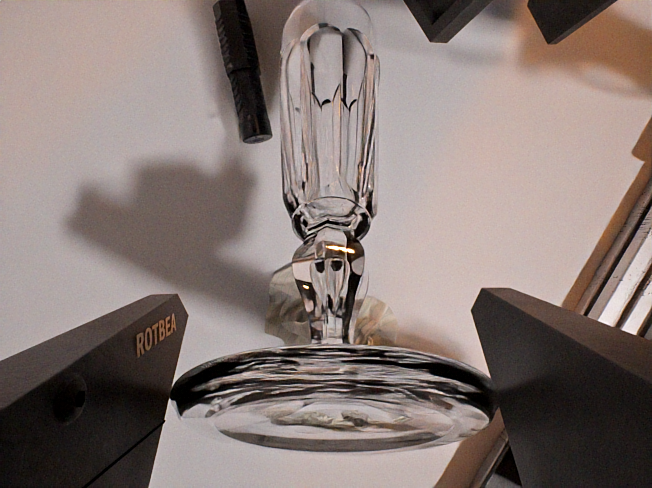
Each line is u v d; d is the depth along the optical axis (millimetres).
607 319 379
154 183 434
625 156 415
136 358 73
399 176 424
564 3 82
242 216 431
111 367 65
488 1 58
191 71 431
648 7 412
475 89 420
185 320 100
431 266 425
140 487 74
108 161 436
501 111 419
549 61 417
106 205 436
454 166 422
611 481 51
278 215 430
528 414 73
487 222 422
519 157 419
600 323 66
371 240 427
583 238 418
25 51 437
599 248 418
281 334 430
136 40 432
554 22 85
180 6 430
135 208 435
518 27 417
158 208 434
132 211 436
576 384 58
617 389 50
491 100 419
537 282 421
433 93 422
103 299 438
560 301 420
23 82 438
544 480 68
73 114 436
